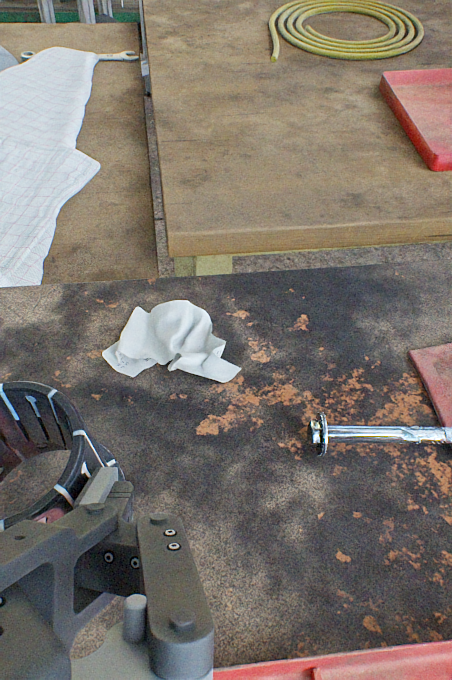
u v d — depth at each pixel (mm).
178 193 630
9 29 1014
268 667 313
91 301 517
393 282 544
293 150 694
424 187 648
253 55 861
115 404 444
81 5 2167
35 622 118
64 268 621
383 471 412
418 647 319
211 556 369
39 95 841
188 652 111
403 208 622
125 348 464
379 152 695
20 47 970
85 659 117
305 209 617
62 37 1002
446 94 789
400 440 412
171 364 466
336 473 410
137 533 155
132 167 752
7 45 973
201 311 484
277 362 476
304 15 944
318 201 627
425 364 472
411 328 505
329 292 533
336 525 385
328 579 362
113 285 532
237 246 604
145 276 616
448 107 765
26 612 121
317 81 812
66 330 493
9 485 398
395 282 544
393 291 536
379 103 774
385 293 534
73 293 523
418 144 689
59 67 910
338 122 739
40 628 117
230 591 356
